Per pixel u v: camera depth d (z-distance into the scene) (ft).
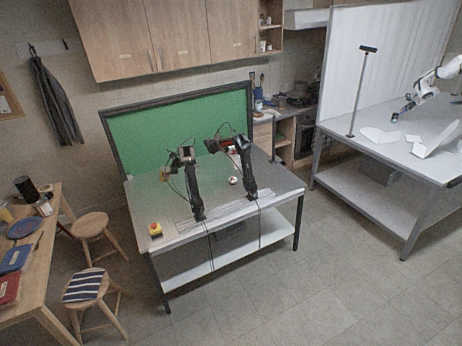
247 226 7.514
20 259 4.594
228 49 7.743
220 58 7.768
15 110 6.945
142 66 6.934
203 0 6.813
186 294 6.646
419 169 5.922
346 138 7.473
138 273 7.263
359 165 9.275
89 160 8.484
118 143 6.397
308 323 5.856
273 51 8.511
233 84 6.913
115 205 9.651
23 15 6.154
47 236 5.351
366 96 9.019
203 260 6.613
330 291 6.459
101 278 5.456
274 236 7.131
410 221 7.223
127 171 6.859
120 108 5.907
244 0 7.266
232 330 5.839
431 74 6.745
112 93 7.811
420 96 7.102
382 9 7.474
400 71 9.263
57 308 6.530
